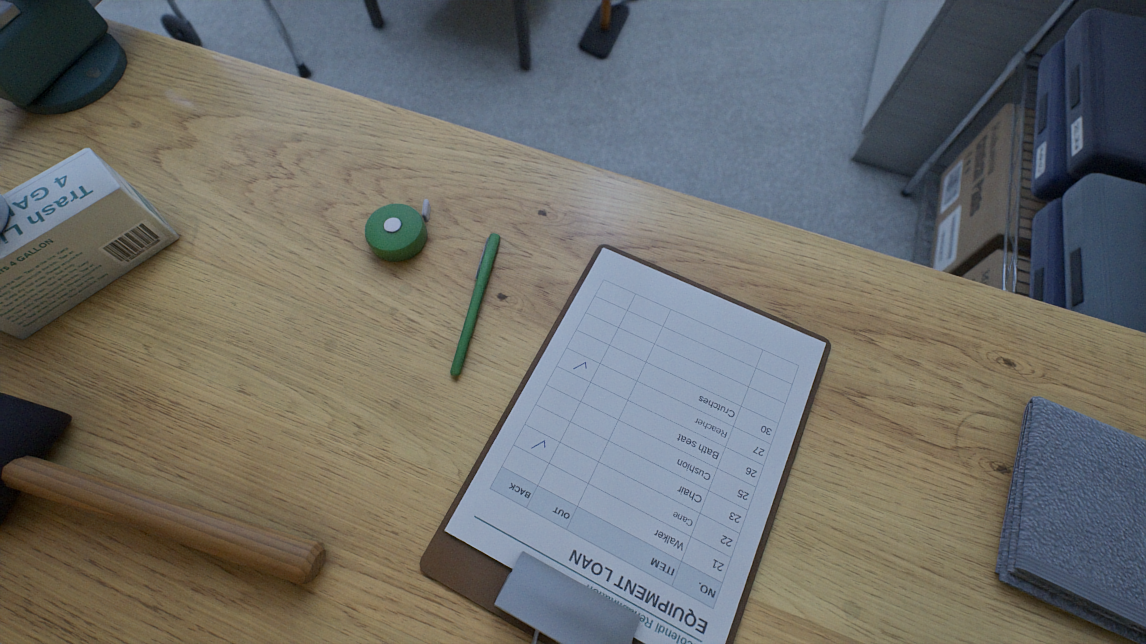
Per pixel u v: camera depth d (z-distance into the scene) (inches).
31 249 17.63
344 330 19.62
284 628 15.79
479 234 21.32
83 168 18.58
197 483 17.42
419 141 23.21
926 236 63.44
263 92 24.29
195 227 21.37
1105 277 32.37
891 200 65.49
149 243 20.36
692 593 16.03
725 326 19.54
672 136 69.33
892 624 15.93
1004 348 19.50
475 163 22.74
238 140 23.16
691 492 17.19
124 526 16.88
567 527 16.75
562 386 18.58
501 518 16.84
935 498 17.38
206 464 17.67
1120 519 16.31
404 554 16.61
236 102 24.04
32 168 22.49
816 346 19.24
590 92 72.32
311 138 23.23
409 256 20.61
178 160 22.71
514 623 15.77
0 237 17.44
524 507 16.98
